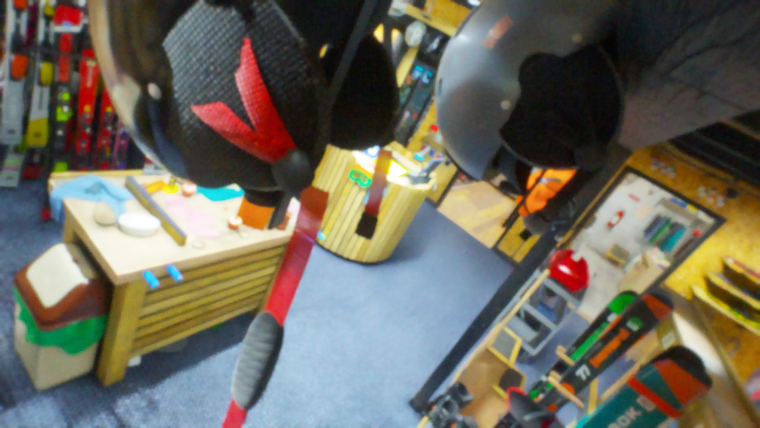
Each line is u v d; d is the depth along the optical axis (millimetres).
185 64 201
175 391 2081
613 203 9156
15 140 2436
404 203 3716
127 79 216
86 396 1872
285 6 189
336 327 3069
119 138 2705
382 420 2533
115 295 1721
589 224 6670
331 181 3650
